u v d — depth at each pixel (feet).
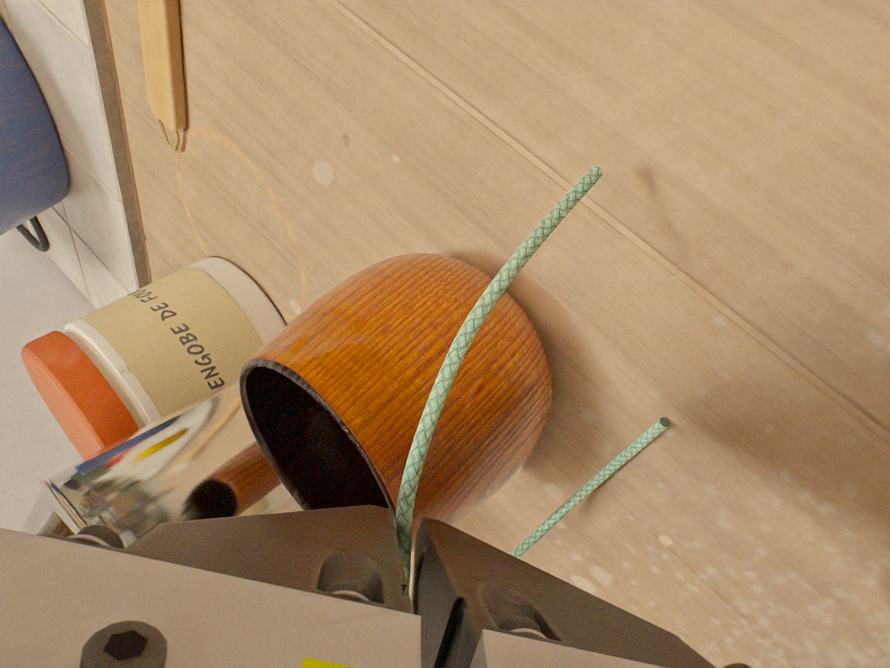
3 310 1.884
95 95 1.146
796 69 0.395
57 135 1.371
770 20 0.392
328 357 0.527
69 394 0.880
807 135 0.409
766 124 0.422
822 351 0.472
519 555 0.715
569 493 0.768
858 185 0.403
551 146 0.544
